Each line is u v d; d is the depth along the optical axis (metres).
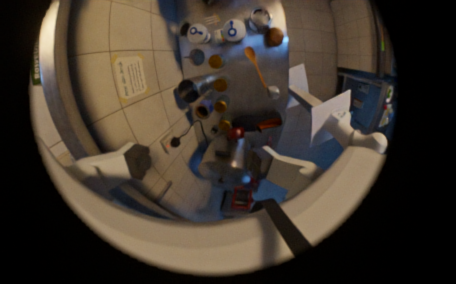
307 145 1.177
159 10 0.379
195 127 0.703
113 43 0.213
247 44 0.440
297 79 1.016
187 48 0.544
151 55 0.381
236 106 0.554
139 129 0.316
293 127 1.203
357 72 0.557
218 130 0.644
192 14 0.471
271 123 0.477
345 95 0.285
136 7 0.258
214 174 0.436
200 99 0.616
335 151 0.948
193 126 0.716
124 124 0.259
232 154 0.443
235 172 0.385
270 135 0.535
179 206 0.407
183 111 0.612
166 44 0.465
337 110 0.320
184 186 0.514
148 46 0.360
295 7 0.747
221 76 0.531
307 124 1.108
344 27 0.429
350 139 0.165
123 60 0.258
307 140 1.159
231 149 0.474
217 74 0.535
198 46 0.521
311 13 0.684
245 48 0.440
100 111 0.183
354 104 0.545
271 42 0.354
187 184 0.550
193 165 0.664
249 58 0.445
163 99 0.457
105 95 0.202
